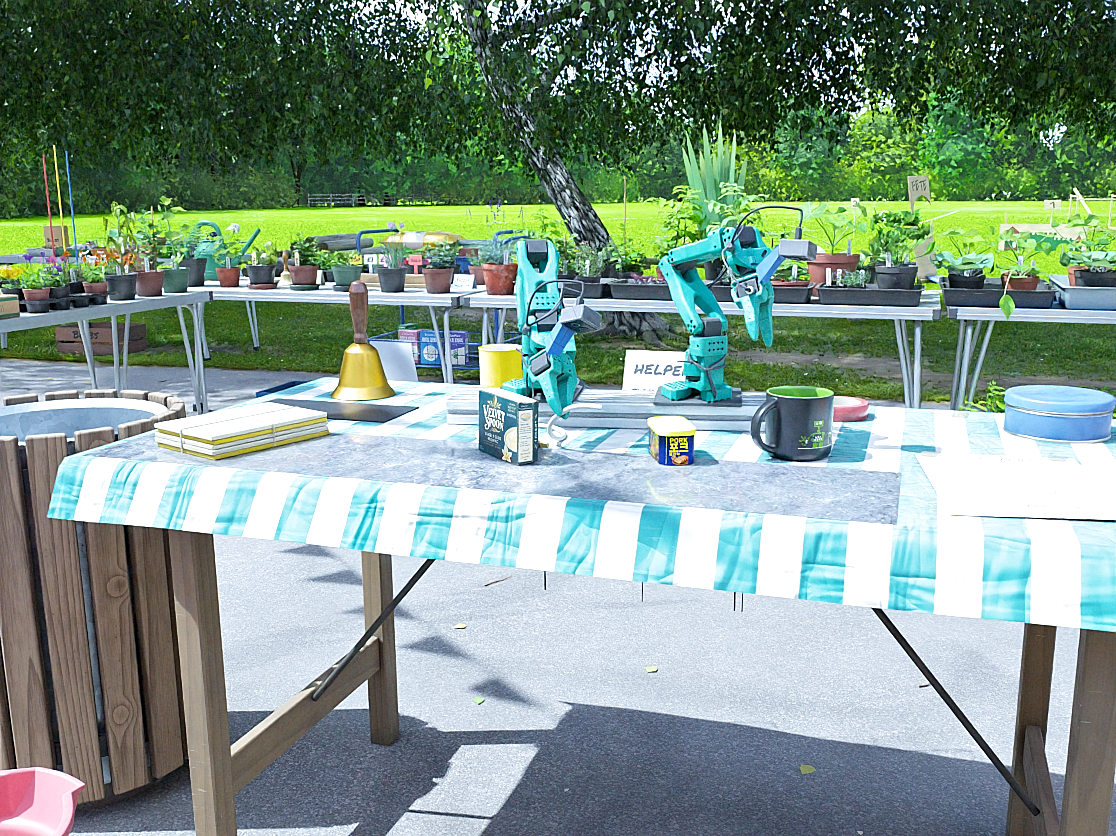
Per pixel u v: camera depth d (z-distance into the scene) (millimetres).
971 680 2461
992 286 3972
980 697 2378
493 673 2515
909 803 1967
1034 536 1143
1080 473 1391
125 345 4977
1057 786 2019
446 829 1897
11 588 1793
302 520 1364
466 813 1946
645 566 1229
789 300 3947
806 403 1441
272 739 1791
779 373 6647
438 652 2632
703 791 2012
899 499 1284
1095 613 1079
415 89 8794
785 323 9176
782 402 1453
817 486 1341
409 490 1348
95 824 1917
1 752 1861
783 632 2738
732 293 1507
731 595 2992
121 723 1902
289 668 2547
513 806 1967
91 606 1879
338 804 1977
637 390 1781
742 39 6674
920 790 2010
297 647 2666
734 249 1511
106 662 1867
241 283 5044
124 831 1896
